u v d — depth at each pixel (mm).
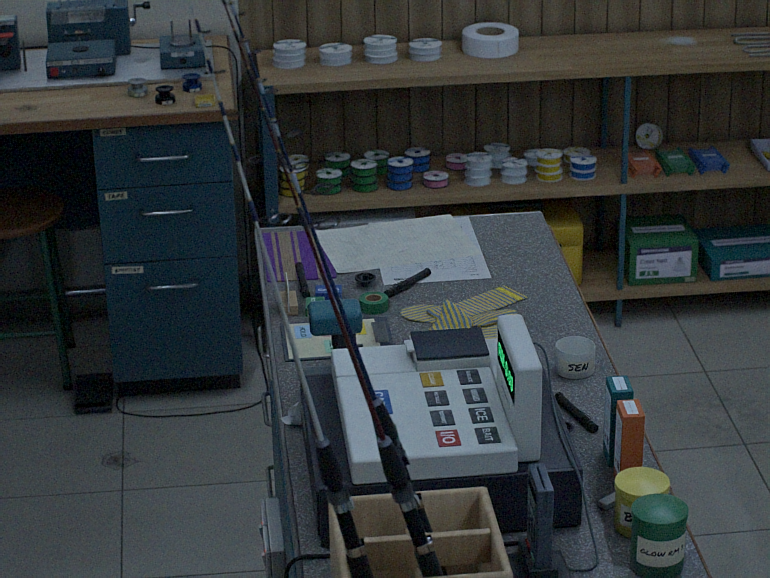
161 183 4880
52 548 4551
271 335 3529
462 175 5409
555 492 2901
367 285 3705
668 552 2780
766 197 5738
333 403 3082
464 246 3859
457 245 3863
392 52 5230
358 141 5509
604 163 5475
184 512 4689
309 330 3533
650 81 5527
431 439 2887
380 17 5349
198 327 5075
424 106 5484
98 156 4827
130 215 4909
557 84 5499
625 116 5244
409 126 5509
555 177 5359
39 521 4659
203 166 4872
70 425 5079
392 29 5369
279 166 5491
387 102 5465
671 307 5649
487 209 5541
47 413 5139
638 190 5345
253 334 5536
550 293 3664
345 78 5119
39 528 4630
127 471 4866
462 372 3070
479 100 5494
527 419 2873
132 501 4737
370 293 3627
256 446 4970
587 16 5416
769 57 5236
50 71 4976
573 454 2927
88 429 5059
